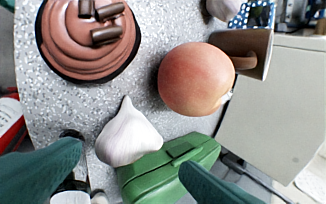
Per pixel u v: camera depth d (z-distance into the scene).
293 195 0.201
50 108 0.073
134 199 0.092
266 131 0.198
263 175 0.314
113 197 0.172
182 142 0.190
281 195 0.199
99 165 0.127
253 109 0.229
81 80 0.055
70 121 0.089
